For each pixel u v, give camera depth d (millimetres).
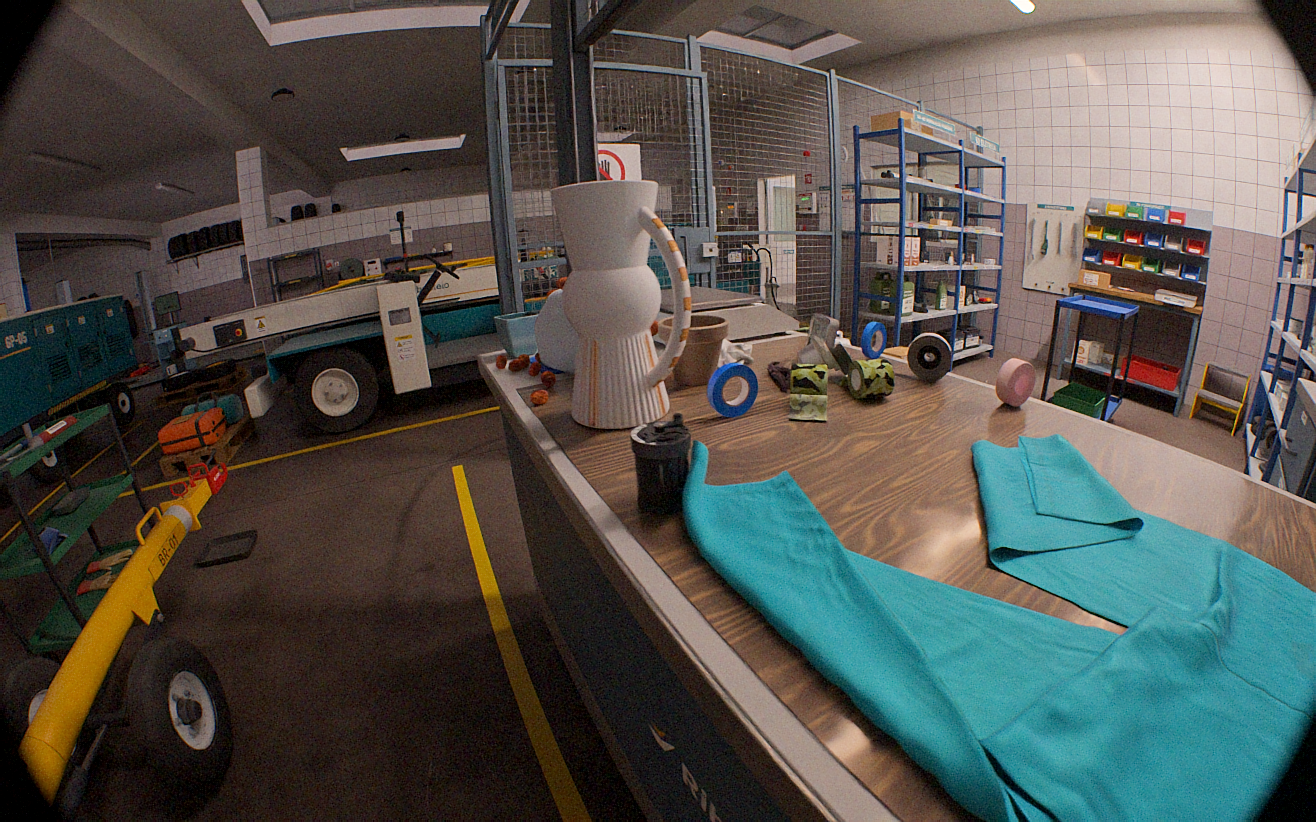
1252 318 2005
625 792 910
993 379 3527
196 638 1199
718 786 372
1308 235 1078
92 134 2474
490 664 1291
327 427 3053
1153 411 2626
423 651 1322
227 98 3321
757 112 6860
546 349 874
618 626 551
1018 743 159
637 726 607
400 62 4011
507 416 769
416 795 857
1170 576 240
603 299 552
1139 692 157
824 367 633
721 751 346
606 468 511
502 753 1003
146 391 5348
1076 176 3182
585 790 914
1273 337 1853
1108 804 117
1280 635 143
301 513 2093
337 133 5891
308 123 5052
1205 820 83
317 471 2558
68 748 407
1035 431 518
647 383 611
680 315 550
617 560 367
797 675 247
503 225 2190
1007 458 450
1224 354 2293
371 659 1266
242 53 2648
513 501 2214
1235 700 128
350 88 4330
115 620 770
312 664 1208
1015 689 203
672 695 427
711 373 757
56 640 822
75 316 2724
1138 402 2819
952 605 277
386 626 1413
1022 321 4117
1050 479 397
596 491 468
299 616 1407
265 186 4843
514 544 1888
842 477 461
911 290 3236
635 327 583
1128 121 2543
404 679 1207
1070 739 153
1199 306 2354
